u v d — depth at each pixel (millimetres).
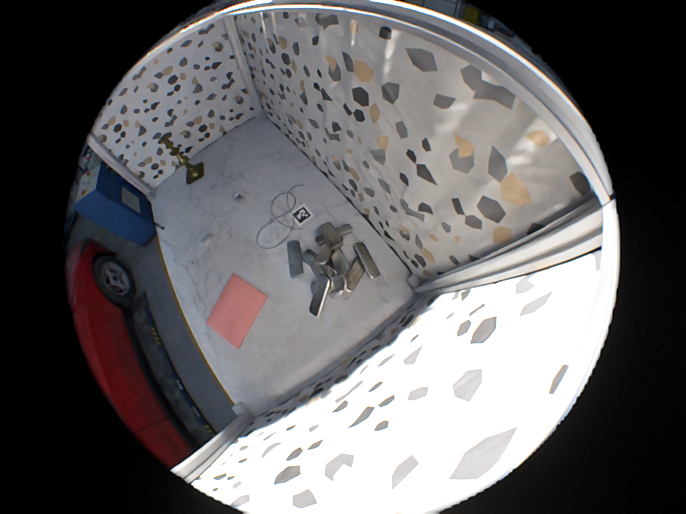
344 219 769
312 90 466
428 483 73
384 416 205
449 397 161
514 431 68
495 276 291
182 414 1035
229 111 842
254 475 176
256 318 659
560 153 125
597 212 88
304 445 234
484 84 155
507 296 237
